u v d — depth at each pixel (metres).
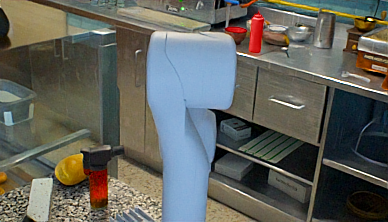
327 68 2.121
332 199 2.457
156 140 2.791
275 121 2.243
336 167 2.150
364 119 2.515
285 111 2.194
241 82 2.300
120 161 3.070
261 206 2.497
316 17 2.662
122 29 2.703
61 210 1.002
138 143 2.898
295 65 2.133
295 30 2.552
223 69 0.401
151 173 2.961
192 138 0.446
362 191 2.456
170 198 0.471
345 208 2.392
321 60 2.222
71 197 1.046
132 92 2.801
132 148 2.947
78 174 1.057
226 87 0.405
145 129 2.824
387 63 2.010
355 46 2.310
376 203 2.372
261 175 2.725
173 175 0.458
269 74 2.190
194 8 2.644
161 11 2.934
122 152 0.973
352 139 2.350
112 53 1.202
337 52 2.356
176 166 0.452
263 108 2.264
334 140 2.236
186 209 0.472
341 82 1.978
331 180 2.379
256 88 2.270
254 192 2.564
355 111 2.355
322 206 2.389
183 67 0.401
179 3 2.699
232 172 2.669
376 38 2.081
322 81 2.029
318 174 2.206
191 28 2.487
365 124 2.535
